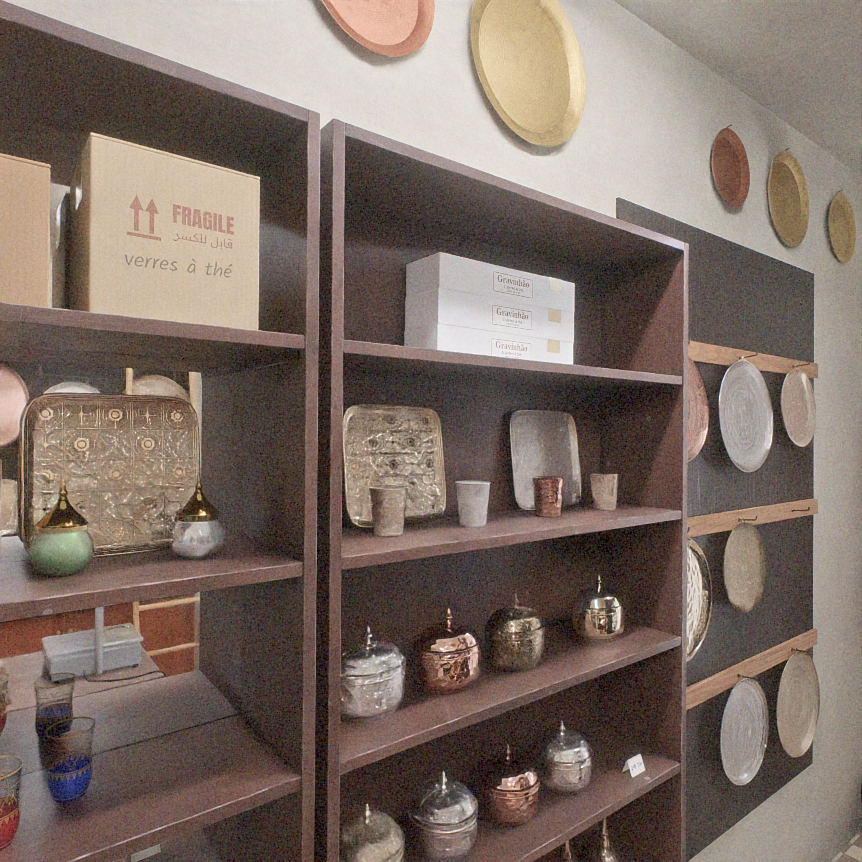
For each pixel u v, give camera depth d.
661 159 1.836
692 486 1.919
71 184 0.855
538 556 1.489
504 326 1.247
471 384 1.357
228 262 0.822
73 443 0.881
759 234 2.220
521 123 1.465
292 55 1.112
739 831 2.127
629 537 1.560
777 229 2.265
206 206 0.805
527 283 1.288
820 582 2.551
